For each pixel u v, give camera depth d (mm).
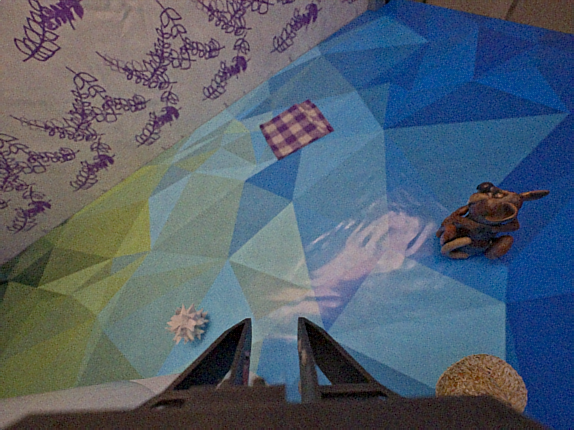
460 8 742
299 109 574
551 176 316
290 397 305
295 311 354
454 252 304
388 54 556
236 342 102
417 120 437
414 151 409
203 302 420
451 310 287
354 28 662
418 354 279
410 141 421
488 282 287
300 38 658
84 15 442
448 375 247
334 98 552
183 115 668
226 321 387
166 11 490
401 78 504
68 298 560
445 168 374
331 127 507
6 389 494
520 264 284
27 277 669
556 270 270
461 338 272
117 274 537
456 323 280
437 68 480
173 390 73
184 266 476
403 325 298
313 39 677
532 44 425
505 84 406
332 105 543
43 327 544
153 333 427
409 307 304
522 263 284
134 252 552
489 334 265
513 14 637
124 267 540
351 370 85
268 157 539
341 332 319
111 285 527
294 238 414
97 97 545
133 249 558
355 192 413
